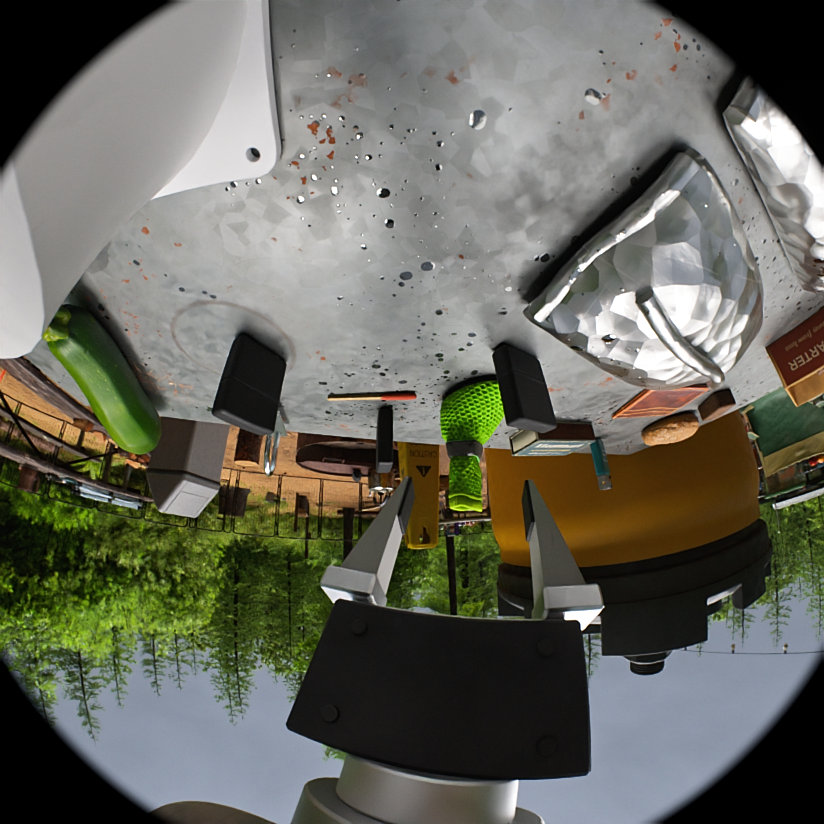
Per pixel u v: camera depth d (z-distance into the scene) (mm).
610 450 433
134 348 140
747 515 360
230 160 58
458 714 57
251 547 11880
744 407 1215
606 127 52
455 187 80
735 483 375
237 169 61
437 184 79
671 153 51
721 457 402
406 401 234
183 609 5142
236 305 124
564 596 89
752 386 210
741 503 367
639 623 368
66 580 2719
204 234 84
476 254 107
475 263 111
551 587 94
